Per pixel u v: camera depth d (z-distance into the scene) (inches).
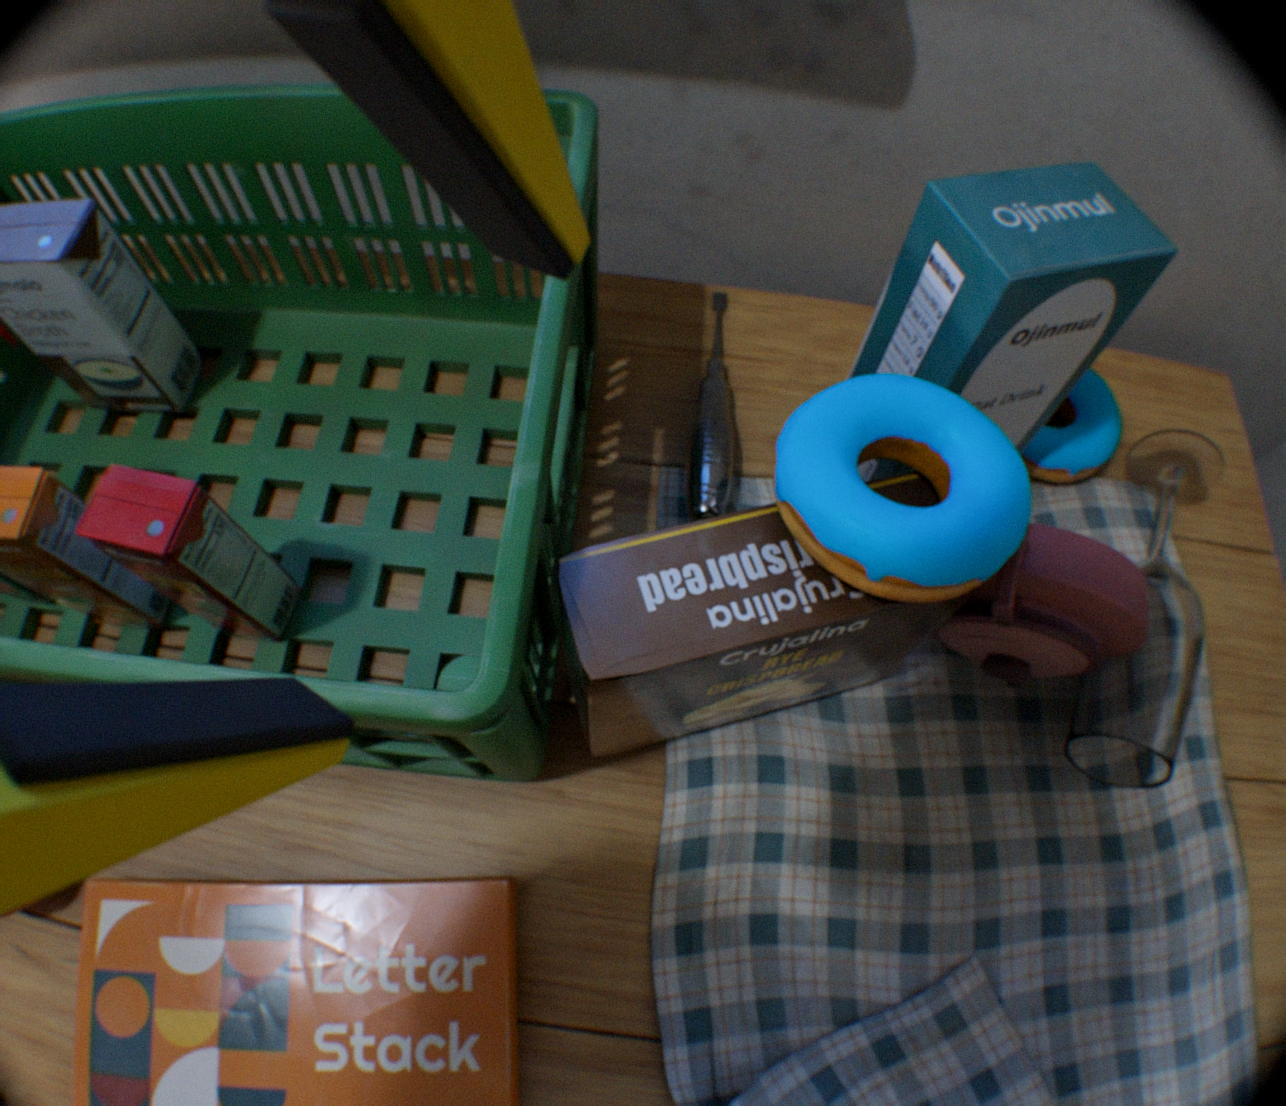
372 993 12.12
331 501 16.61
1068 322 11.07
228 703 2.29
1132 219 10.44
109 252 13.58
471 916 12.68
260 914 12.54
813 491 9.96
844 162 16.90
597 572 10.70
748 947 13.41
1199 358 20.59
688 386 18.32
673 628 10.32
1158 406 18.66
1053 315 10.76
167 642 15.39
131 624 14.69
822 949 13.42
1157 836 14.28
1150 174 15.45
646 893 13.77
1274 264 16.72
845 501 9.77
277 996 12.02
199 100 12.67
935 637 14.10
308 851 13.86
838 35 14.04
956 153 16.13
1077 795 14.60
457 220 20.14
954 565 9.47
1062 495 17.37
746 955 13.35
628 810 14.35
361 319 18.31
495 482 16.57
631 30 14.57
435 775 14.51
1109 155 15.28
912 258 11.56
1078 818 14.42
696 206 18.77
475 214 2.31
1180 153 14.72
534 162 2.06
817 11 13.64
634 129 16.87
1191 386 19.01
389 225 15.65
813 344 18.96
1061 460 16.42
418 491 16.44
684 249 20.19
